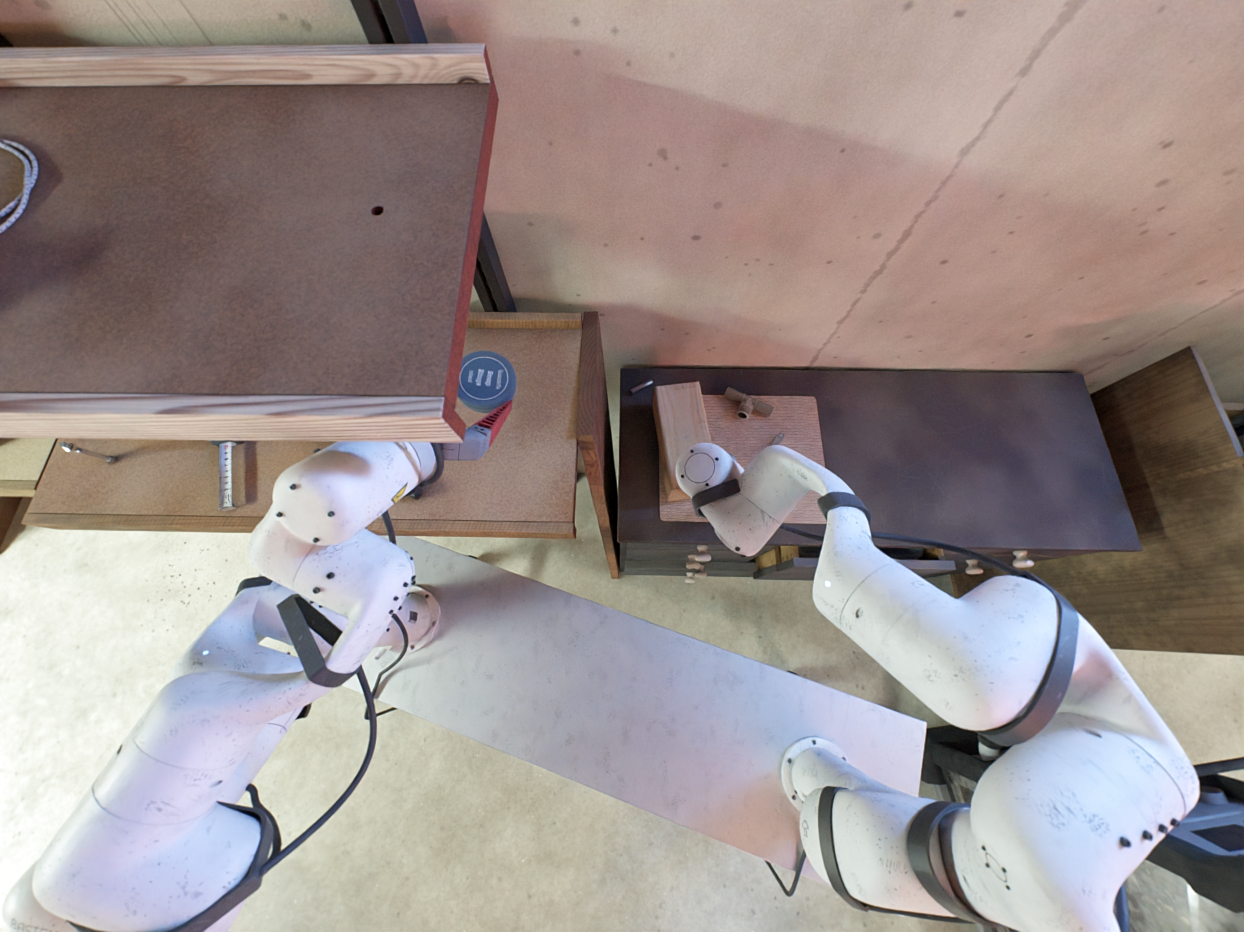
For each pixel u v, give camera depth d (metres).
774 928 1.318
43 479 0.718
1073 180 0.583
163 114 0.430
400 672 0.890
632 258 0.722
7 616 1.615
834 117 0.517
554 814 1.412
